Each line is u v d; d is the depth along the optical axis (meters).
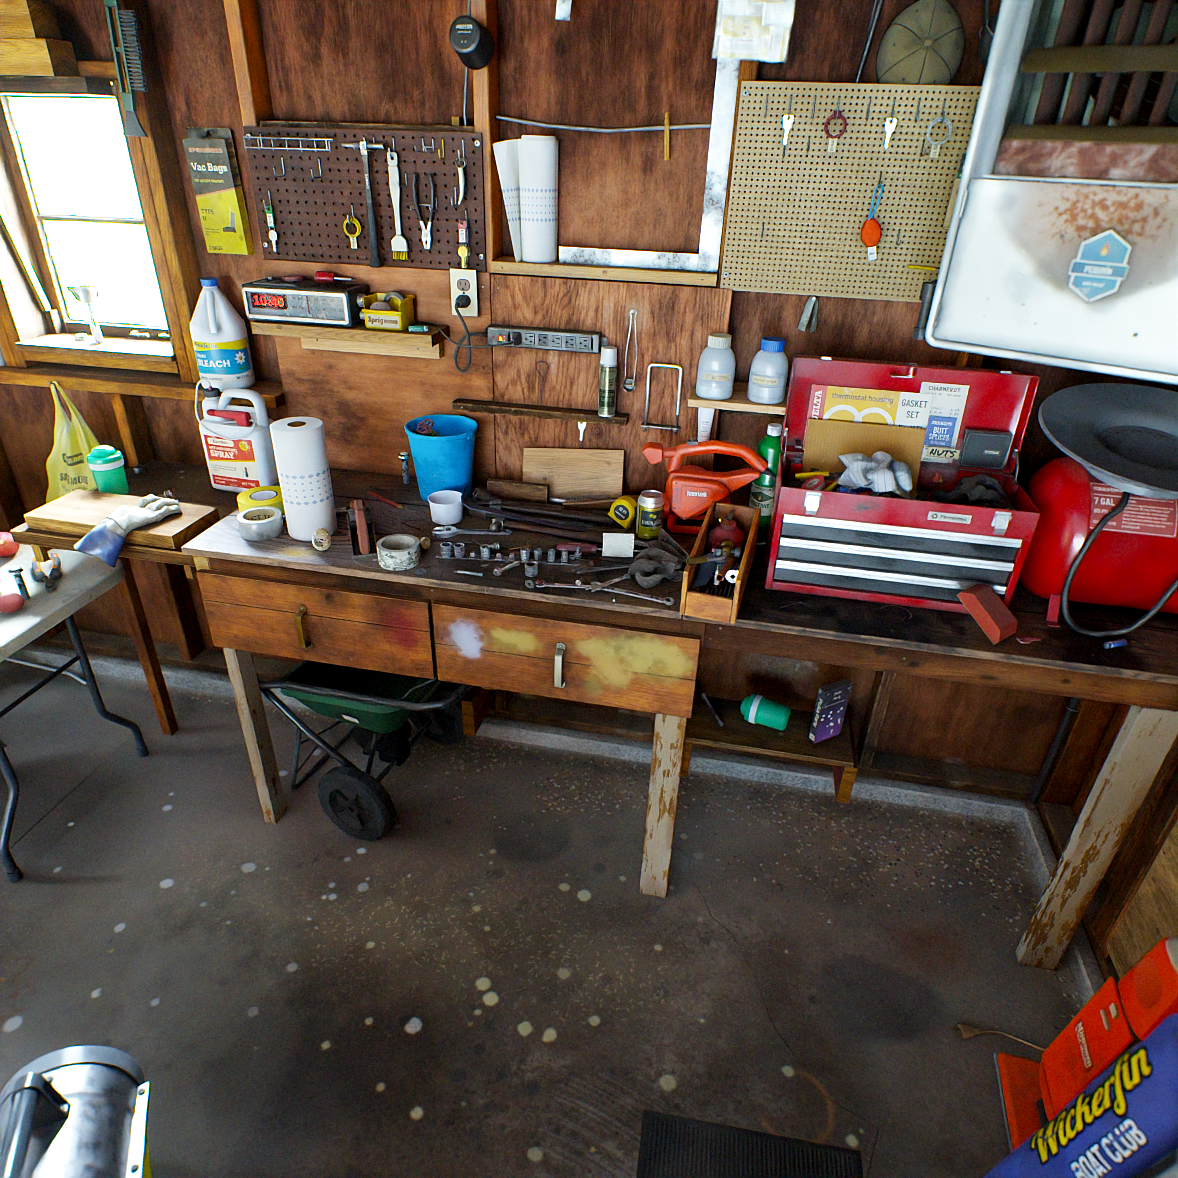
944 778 2.491
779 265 1.951
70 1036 1.801
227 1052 1.781
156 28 1.977
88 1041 1.792
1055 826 2.324
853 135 1.710
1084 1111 1.309
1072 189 1.306
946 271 1.455
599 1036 1.840
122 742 2.671
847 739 2.348
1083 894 1.878
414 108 1.947
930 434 1.811
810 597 1.775
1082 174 1.293
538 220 1.931
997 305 1.430
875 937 2.092
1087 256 1.323
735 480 1.987
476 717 2.515
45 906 2.100
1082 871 1.846
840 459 1.743
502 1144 1.635
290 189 2.011
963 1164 1.624
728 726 2.386
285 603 1.920
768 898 2.192
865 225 1.760
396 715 2.163
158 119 2.037
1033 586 1.730
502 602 1.811
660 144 1.876
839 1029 1.870
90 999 1.879
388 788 2.520
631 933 2.083
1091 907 2.075
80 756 2.605
